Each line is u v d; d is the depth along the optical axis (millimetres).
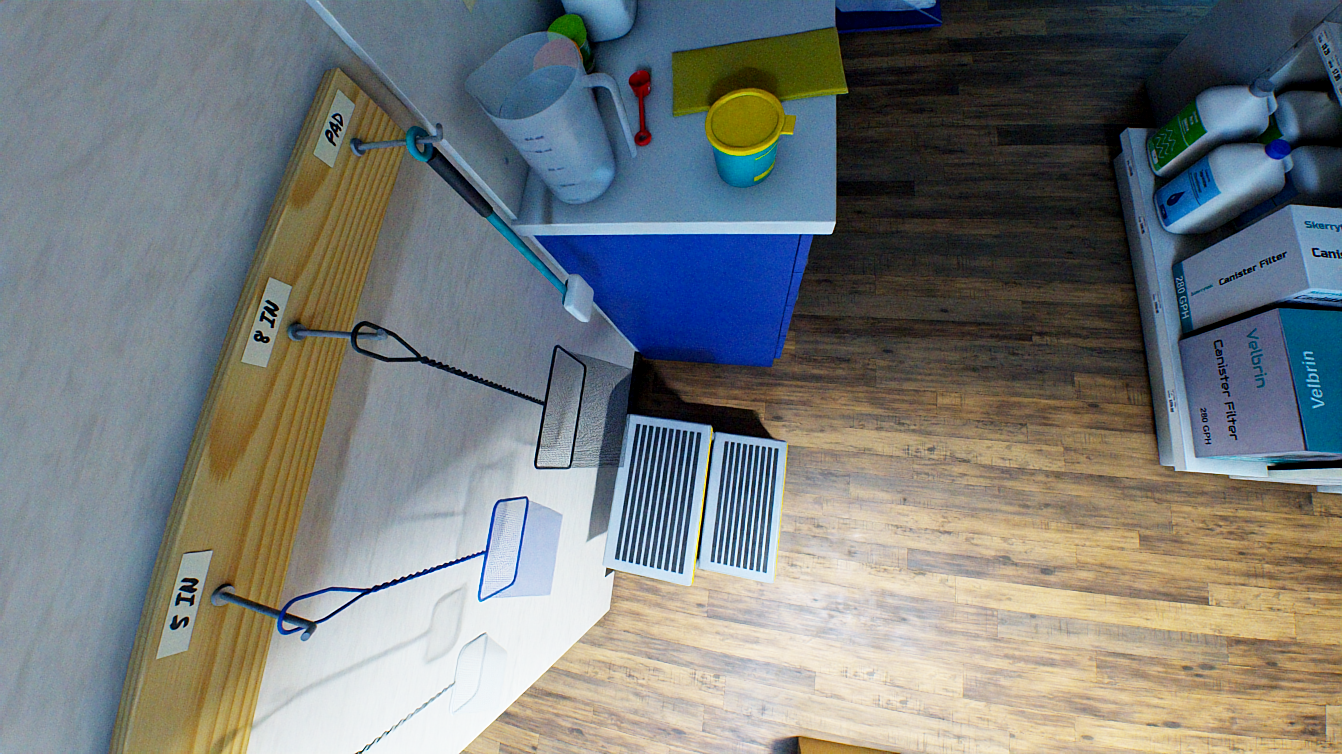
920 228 1429
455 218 565
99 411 253
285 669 376
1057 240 1320
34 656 224
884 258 1432
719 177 620
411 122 481
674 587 1326
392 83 435
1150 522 1089
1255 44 991
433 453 554
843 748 1106
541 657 897
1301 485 1017
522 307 743
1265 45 964
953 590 1160
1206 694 966
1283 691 923
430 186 518
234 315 320
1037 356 1255
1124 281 1246
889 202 1475
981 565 1160
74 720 240
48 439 231
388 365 476
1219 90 983
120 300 260
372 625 471
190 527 287
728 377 1451
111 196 251
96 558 253
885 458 1283
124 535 267
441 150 531
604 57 730
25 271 218
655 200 634
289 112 353
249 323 318
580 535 1073
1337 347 775
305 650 395
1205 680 974
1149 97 1354
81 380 244
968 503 1204
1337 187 871
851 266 1450
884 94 1582
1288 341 802
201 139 295
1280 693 924
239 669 319
